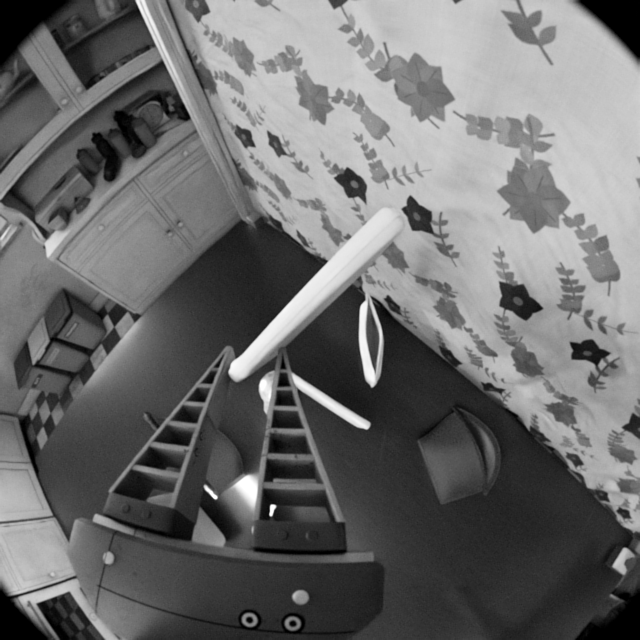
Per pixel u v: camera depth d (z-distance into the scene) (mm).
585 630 568
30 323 1340
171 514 95
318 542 91
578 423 376
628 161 108
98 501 590
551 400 413
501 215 269
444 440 530
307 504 125
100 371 741
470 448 500
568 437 425
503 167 221
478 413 590
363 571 78
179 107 1053
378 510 542
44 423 1539
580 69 91
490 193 258
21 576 574
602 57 69
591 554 382
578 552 398
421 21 144
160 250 1522
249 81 354
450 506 523
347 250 183
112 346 1695
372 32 179
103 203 1031
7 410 1381
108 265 1281
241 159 639
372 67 219
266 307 747
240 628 57
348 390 648
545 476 505
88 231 1064
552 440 490
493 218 281
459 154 241
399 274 535
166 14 255
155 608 57
